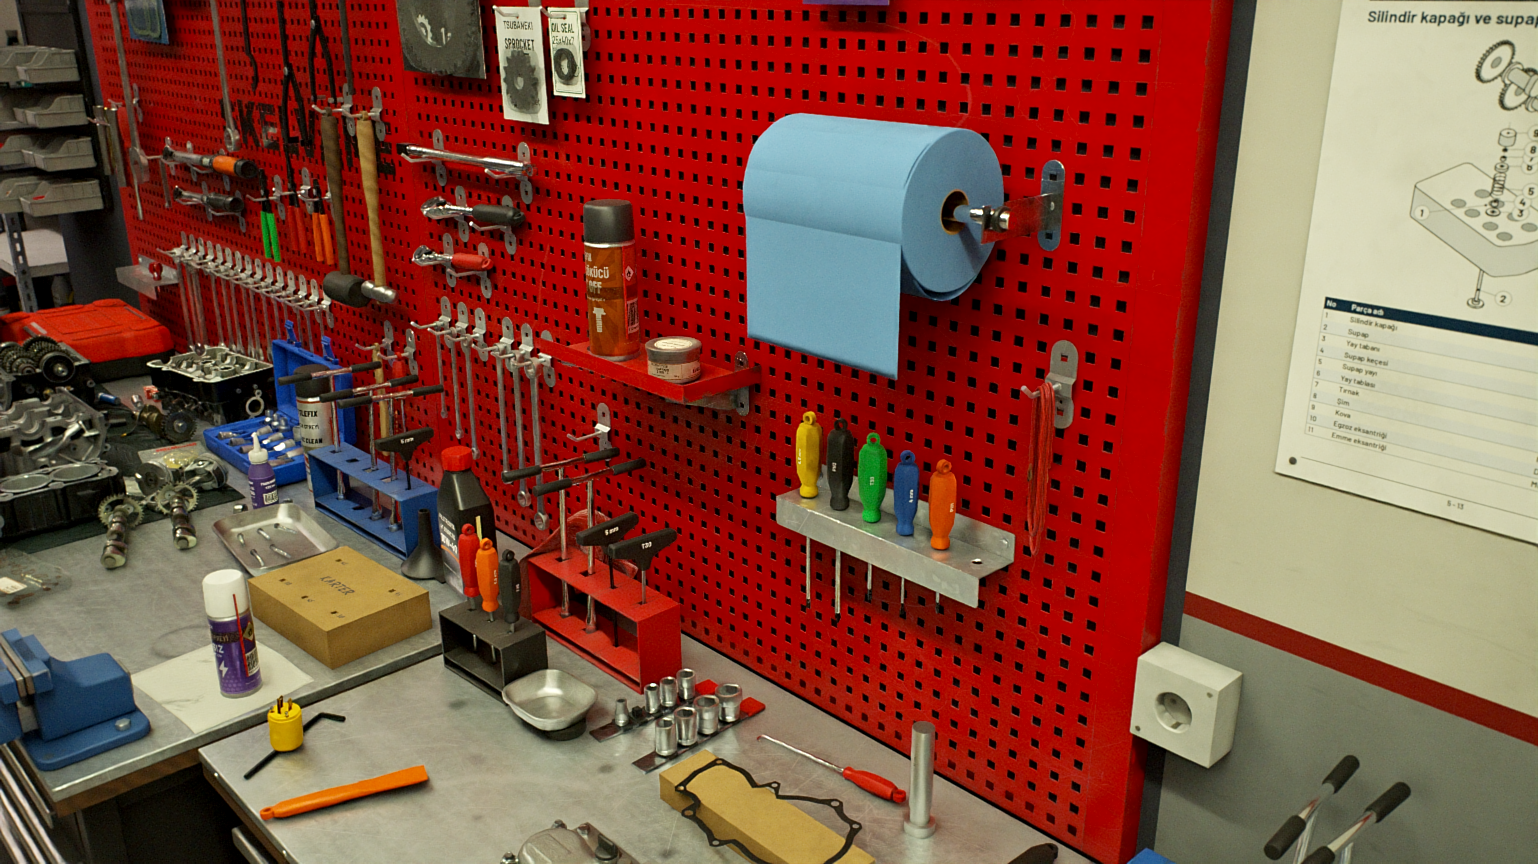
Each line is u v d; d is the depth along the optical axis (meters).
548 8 1.629
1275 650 1.152
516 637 1.616
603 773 1.479
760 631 1.666
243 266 2.726
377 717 1.595
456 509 1.837
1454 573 1.016
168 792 1.637
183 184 2.880
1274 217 1.055
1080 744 1.350
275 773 1.483
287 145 2.337
